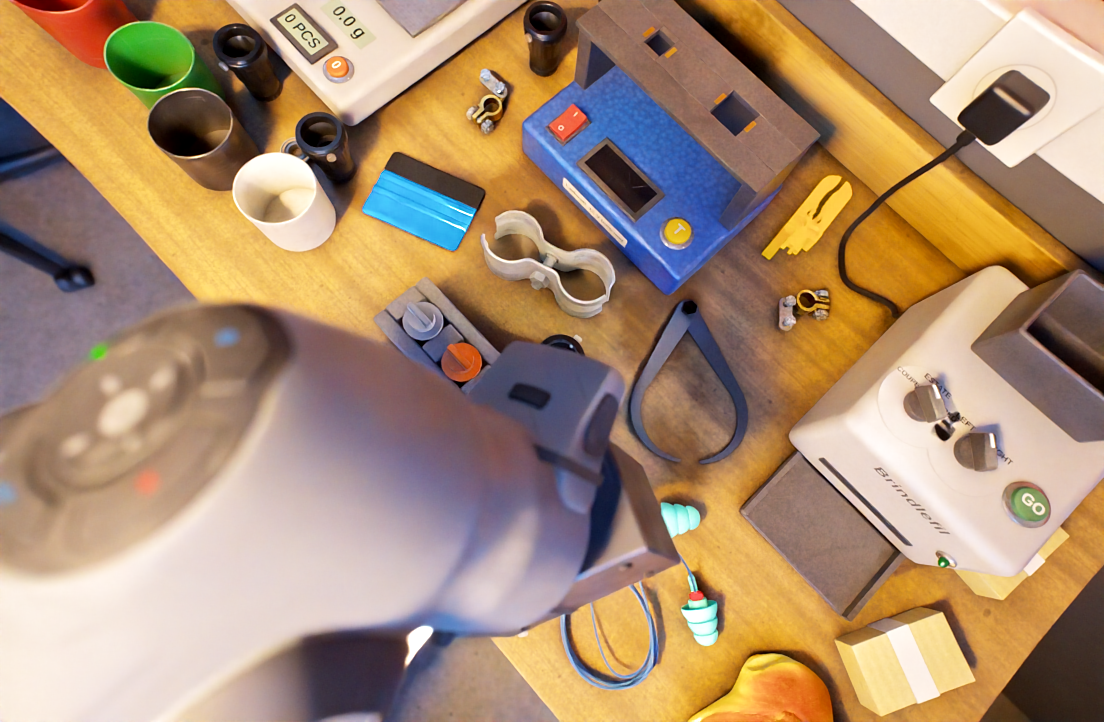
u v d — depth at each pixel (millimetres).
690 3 660
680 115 506
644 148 585
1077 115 435
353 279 586
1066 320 480
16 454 142
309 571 148
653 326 595
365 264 591
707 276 612
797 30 592
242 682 154
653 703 515
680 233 559
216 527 128
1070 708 1206
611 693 515
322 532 145
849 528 555
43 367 1425
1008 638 548
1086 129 446
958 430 464
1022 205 561
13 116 1564
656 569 322
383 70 588
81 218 1514
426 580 180
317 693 163
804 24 600
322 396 145
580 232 614
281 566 142
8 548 131
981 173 568
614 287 603
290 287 580
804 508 556
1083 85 422
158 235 584
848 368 598
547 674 515
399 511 161
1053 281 460
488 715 1312
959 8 449
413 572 174
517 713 1316
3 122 1558
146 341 151
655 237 564
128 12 609
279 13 588
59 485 133
